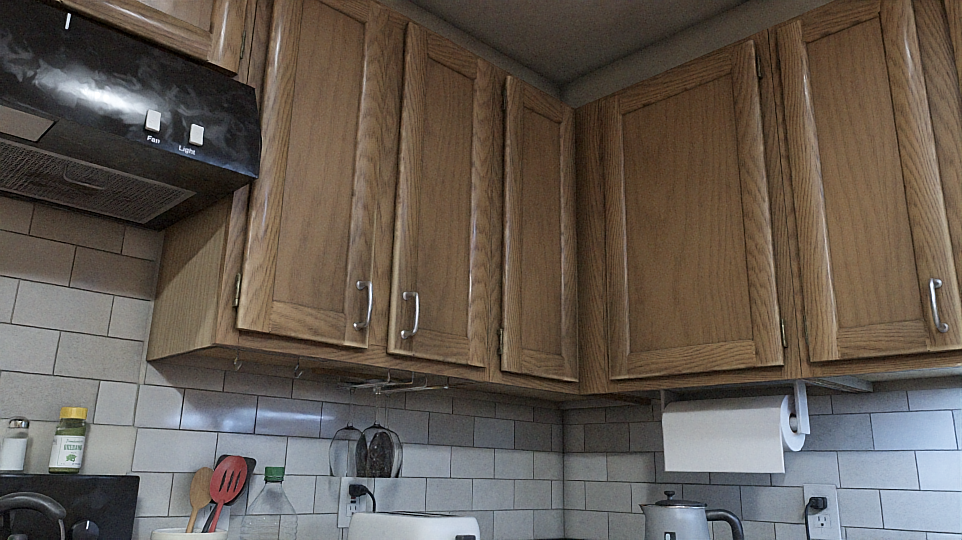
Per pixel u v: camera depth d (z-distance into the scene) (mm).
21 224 1278
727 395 1824
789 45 1542
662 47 2202
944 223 1261
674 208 1672
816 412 1659
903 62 1367
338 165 1383
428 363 1464
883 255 1328
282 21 1346
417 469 1771
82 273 1331
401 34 1581
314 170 1343
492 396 1995
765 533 1684
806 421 1529
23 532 1125
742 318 1498
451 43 1687
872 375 1496
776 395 1569
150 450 1356
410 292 1415
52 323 1283
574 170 1893
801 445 1548
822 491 1610
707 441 1609
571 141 1908
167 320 1347
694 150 1666
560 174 1857
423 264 1485
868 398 1587
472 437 1912
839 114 1441
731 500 1757
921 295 1265
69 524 1169
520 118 1778
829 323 1364
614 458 2017
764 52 1605
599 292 1793
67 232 1327
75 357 1298
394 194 1484
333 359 1313
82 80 1006
